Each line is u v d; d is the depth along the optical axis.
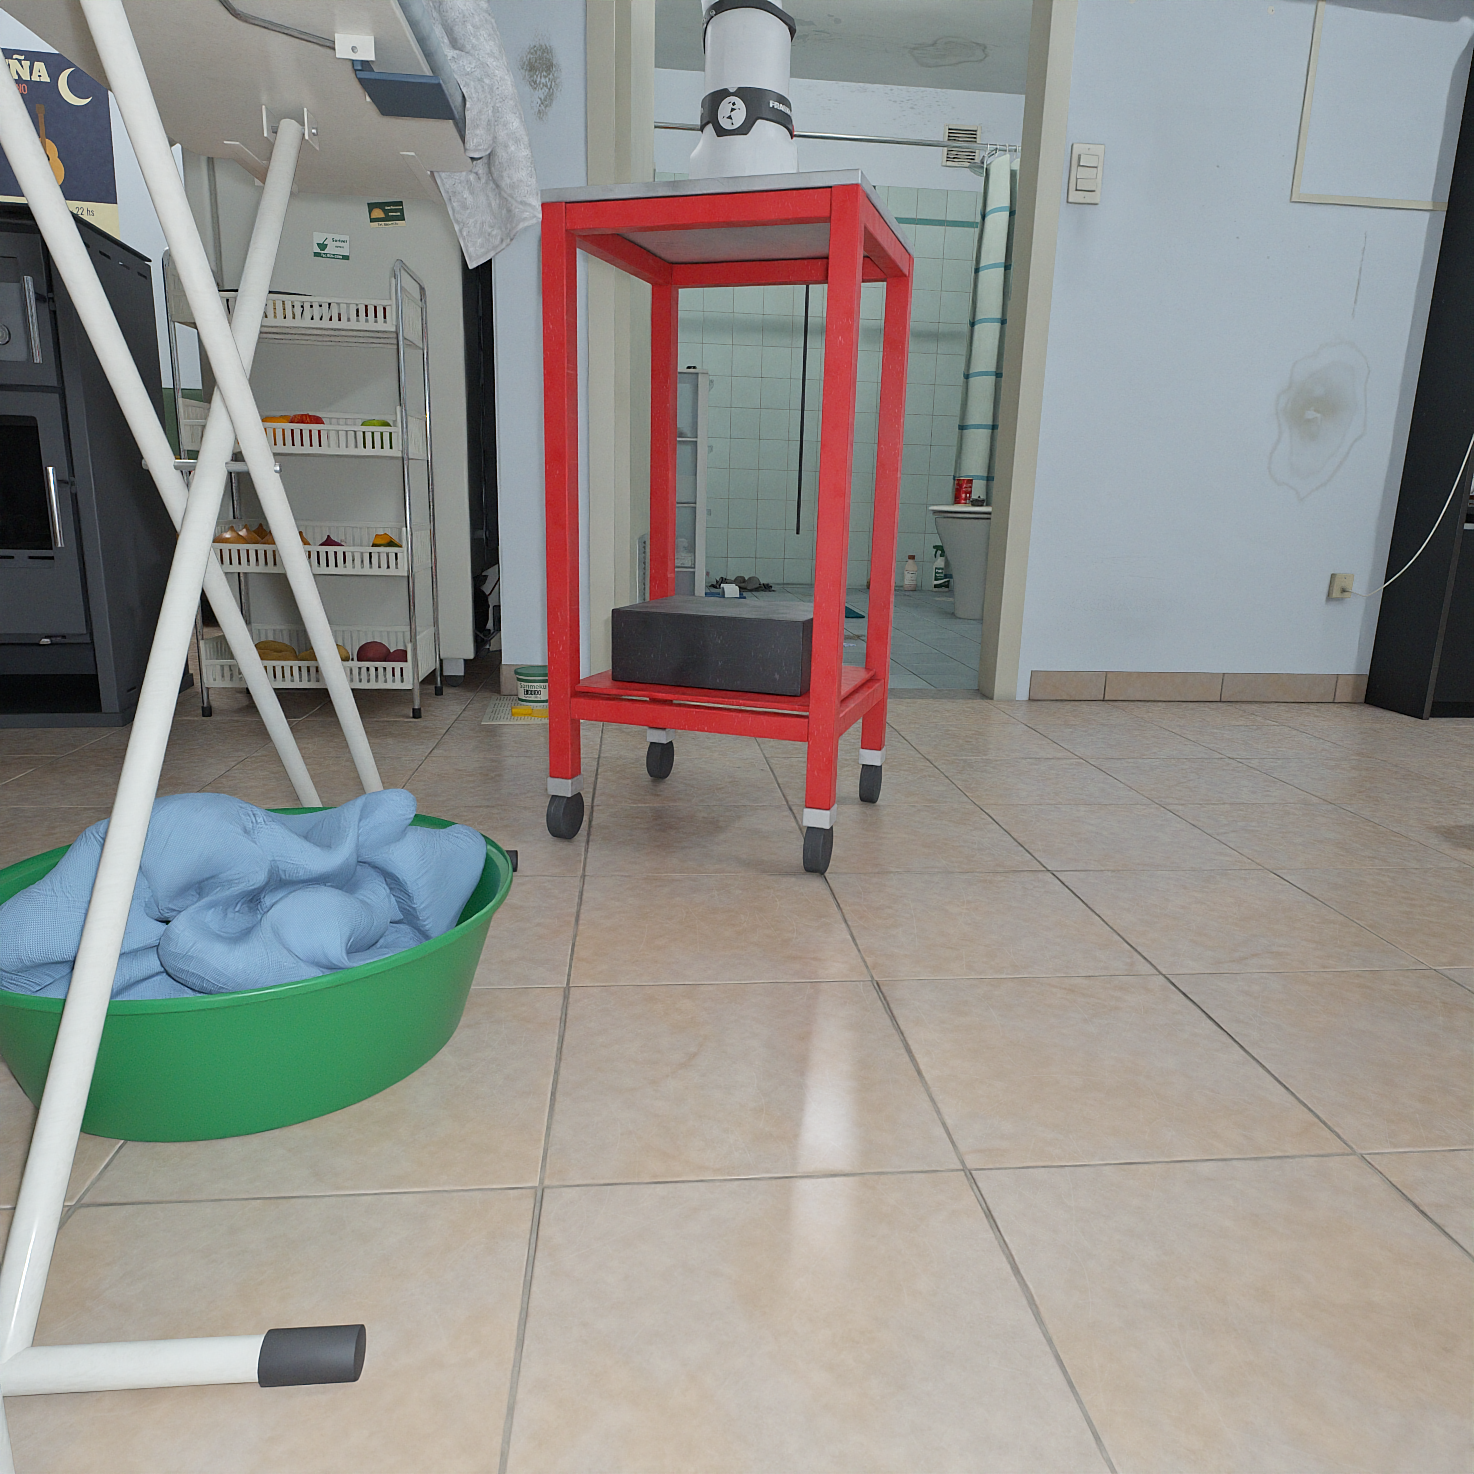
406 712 2.271
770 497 5.534
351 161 1.164
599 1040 0.940
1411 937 1.222
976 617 4.376
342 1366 0.564
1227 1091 0.888
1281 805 1.753
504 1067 0.892
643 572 3.220
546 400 1.336
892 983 1.067
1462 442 2.398
